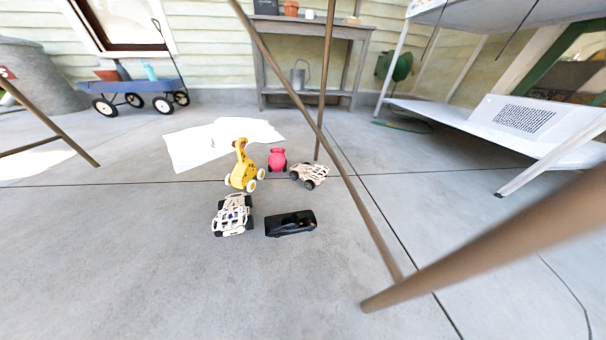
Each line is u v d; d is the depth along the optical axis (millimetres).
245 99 1933
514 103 710
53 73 1300
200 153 829
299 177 644
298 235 457
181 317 284
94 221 448
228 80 1770
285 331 278
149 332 263
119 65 1235
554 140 655
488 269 100
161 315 284
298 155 857
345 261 396
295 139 1035
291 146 946
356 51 1710
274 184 647
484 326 284
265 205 550
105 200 522
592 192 59
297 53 1666
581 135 420
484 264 100
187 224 464
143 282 328
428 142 1121
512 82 1101
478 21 1000
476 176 758
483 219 520
